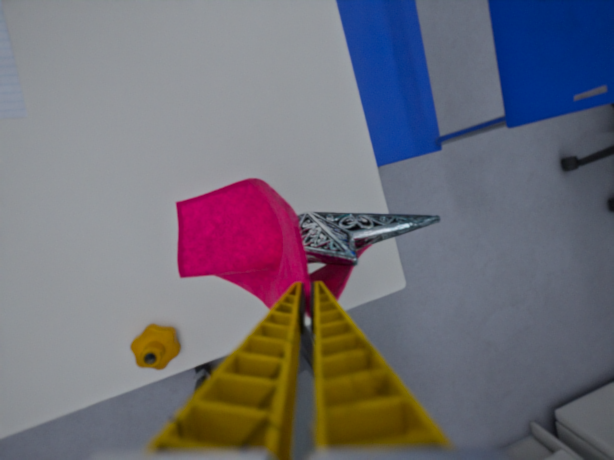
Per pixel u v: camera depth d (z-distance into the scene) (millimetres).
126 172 337
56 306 336
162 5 329
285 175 371
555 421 1448
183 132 345
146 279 352
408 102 681
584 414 1330
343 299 401
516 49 496
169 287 357
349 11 638
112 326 349
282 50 357
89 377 349
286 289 177
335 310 111
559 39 443
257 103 357
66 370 344
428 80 685
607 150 1248
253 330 97
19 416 339
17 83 310
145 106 335
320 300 129
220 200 240
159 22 330
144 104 335
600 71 413
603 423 1272
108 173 334
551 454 1327
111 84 327
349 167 386
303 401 847
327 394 69
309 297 136
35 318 333
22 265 326
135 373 359
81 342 344
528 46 480
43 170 322
